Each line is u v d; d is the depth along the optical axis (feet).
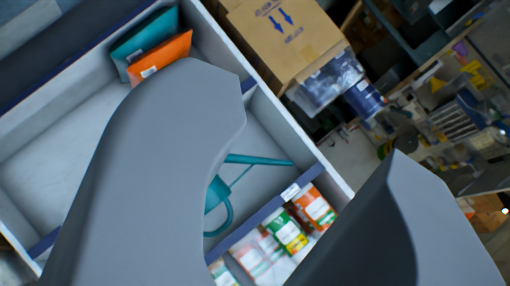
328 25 7.566
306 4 7.575
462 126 19.850
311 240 8.186
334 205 8.237
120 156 0.350
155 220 0.327
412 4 15.422
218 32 7.247
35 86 6.907
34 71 7.000
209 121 0.422
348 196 7.380
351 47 20.572
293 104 28.838
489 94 18.335
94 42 7.027
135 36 7.170
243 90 7.214
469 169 22.695
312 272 0.532
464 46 16.327
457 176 23.932
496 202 20.870
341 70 7.624
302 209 7.497
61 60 7.043
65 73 7.067
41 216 8.182
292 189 7.251
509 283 24.119
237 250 7.994
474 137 20.755
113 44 7.346
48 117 7.932
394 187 0.470
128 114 0.387
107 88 8.468
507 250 27.284
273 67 7.449
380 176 0.513
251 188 8.476
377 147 28.912
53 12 6.889
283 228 7.382
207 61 8.639
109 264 0.297
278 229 7.386
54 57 7.040
